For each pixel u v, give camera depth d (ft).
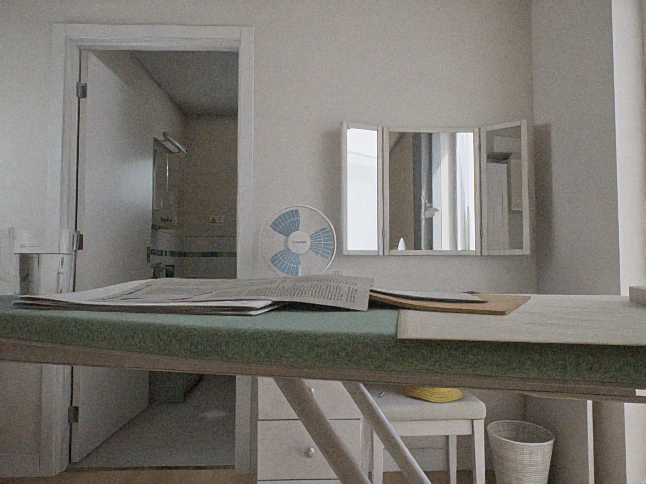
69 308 1.385
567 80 5.816
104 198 7.368
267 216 6.498
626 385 0.851
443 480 6.086
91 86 6.960
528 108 6.701
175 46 6.692
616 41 4.942
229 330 1.018
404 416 4.870
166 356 1.105
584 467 5.047
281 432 4.813
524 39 6.750
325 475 4.807
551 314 1.257
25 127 6.445
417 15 6.713
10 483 6.007
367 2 6.697
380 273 6.513
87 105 6.843
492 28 6.741
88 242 6.870
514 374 0.874
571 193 5.724
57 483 6.006
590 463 4.971
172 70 10.585
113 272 7.680
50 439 6.206
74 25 6.487
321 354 0.953
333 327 1.017
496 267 6.573
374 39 6.674
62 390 6.392
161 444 7.294
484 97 6.687
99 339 1.161
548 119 6.279
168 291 1.680
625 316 1.210
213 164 13.739
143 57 9.915
